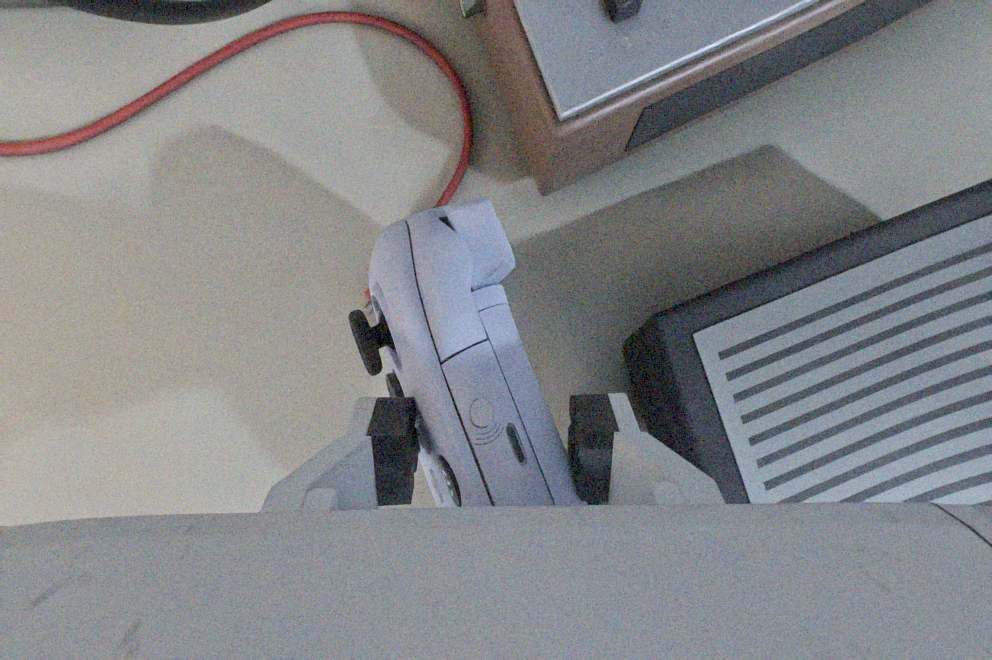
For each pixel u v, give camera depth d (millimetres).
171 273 233
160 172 240
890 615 81
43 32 247
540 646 77
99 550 90
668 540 91
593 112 188
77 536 93
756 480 178
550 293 238
